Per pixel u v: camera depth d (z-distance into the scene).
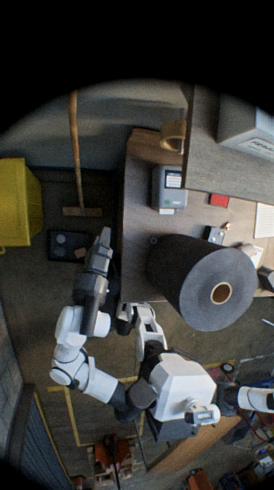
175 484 4.900
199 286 0.623
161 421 0.704
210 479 5.672
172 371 0.758
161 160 0.785
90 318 0.443
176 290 0.642
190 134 0.261
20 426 1.631
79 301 0.478
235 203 0.957
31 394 1.988
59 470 2.672
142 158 0.763
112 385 0.658
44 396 2.249
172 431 0.738
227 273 0.636
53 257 1.650
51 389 2.232
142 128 0.643
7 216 0.952
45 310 1.824
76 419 2.567
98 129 0.664
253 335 2.848
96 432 2.806
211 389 0.751
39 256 1.616
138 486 4.261
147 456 3.576
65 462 2.985
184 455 1.836
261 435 5.011
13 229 0.987
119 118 0.569
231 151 0.285
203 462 4.598
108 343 2.179
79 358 0.659
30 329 1.858
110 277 1.650
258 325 2.786
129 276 0.964
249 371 3.239
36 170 1.349
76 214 1.462
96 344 2.141
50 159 1.100
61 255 1.629
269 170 0.315
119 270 1.308
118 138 0.755
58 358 0.583
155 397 0.682
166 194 0.729
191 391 0.718
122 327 1.737
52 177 1.402
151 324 1.305
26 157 1.022
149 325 1.309
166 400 0.690
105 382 0.658
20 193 0.931
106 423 2.770
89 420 2.644
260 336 2.912
